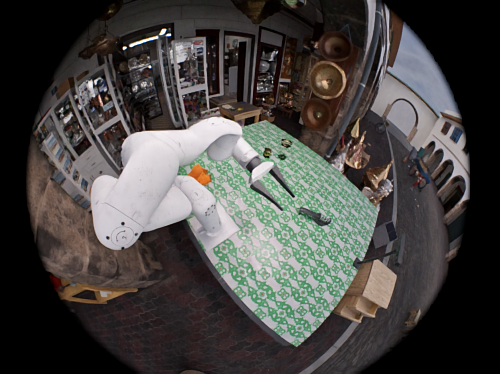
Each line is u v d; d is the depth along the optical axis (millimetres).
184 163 271
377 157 2846
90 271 212
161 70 1611
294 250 587
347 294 715
